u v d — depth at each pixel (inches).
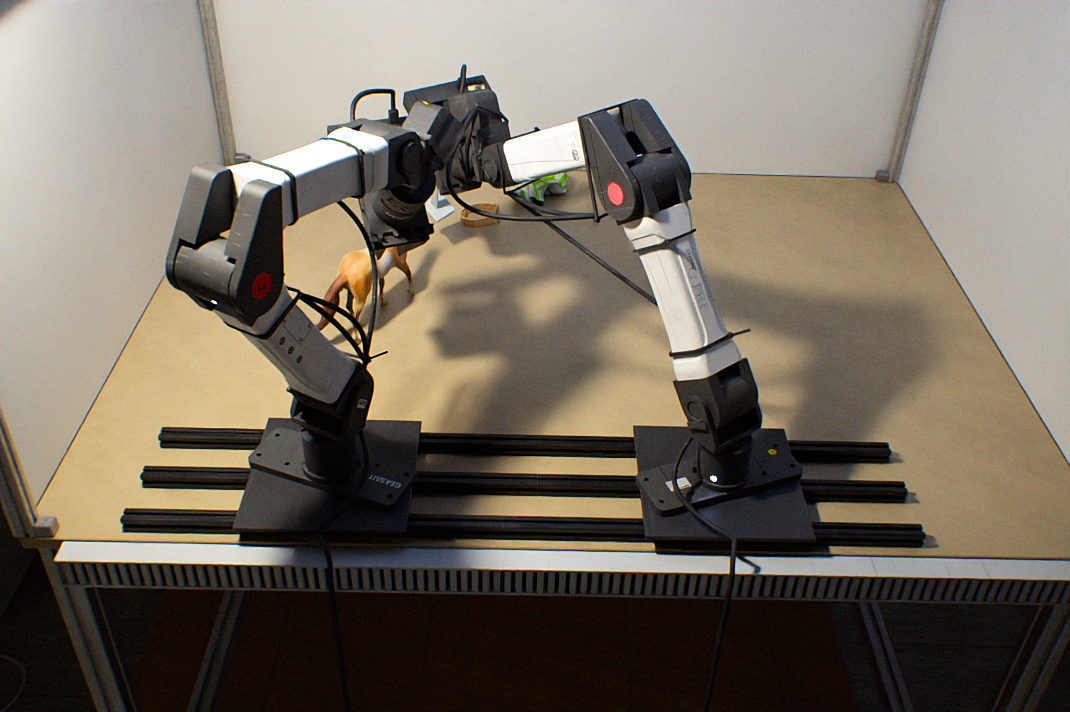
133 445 52.28
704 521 46.67
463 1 71.42
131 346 59.04
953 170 68.47
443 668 83.76
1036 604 47.93
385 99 75.55
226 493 49.71
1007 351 60.24
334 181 41.29
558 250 69.10
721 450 47.22
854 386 57.98
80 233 52.79
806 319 63.28
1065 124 54.32
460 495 50.06
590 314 63.04
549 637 86.54
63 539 47.10
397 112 50.46
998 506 50.53
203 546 47.08
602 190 46.45
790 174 79.10
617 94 75.35
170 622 86.68
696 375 46.59
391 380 57.20
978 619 89.68
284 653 84.48
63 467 50.83
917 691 83.53
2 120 44.70
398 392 56.36
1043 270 56.27
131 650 84.52
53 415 50.22
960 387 58.19
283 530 46.59
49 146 49.14
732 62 73.97
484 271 66.69
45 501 48.93
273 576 46.99
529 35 72.81
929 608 90.51
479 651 85.18
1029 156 58.14
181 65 67.50
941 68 70.86
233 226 37.06
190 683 81.93
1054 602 47.92
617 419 55.05
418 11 71.82
